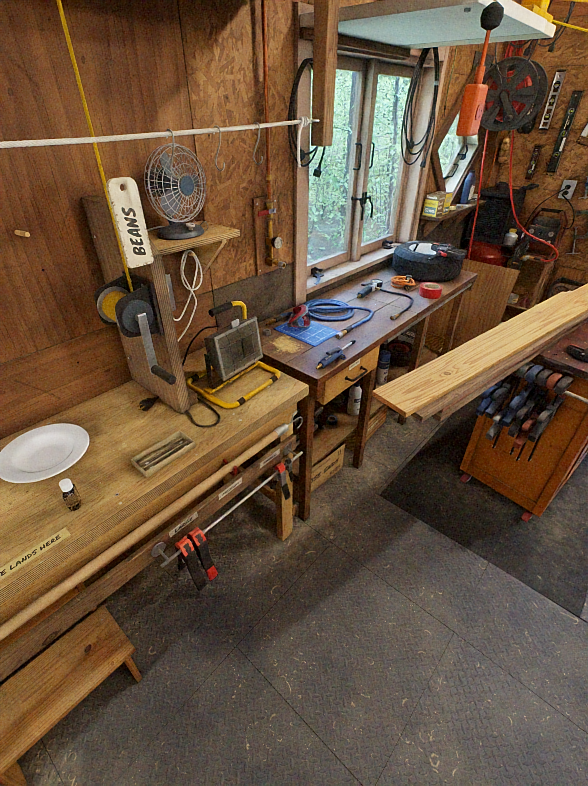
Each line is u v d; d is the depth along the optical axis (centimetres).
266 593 167.7
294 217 171.6
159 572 174.9
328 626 157.2
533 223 321.0
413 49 185.9
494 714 134.7
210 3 113.2
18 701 117.0
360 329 176.4
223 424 122.5
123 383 140.3
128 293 109.2
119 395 134.4
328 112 88.6
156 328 108.5
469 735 130.1
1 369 109.4
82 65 96.8
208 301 154.8
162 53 108.9
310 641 152.7
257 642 152.3
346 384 165.3
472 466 209.6
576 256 324.9
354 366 164.1
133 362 134.3
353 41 153.7
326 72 83.7
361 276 232.7
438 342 320.1
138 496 99.5
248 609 162.3
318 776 121.8
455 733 130.5
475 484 217.7
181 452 110.5
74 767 123.0
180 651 149.5
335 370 150.8
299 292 192.6
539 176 318.3
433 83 213.5
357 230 221.6
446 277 221.5
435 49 193.4
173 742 128.0
